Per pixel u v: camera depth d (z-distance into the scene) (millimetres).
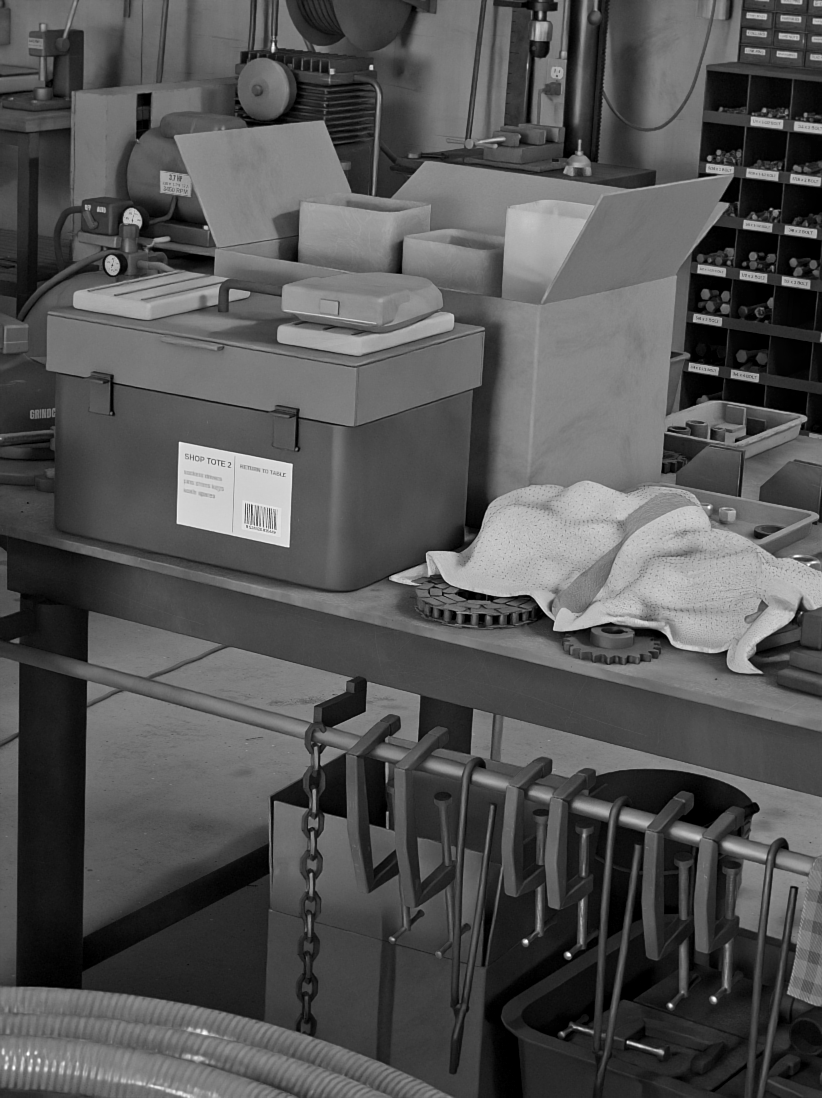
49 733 3331
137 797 4529
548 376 3239
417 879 2945
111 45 7217
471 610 2897
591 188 3660
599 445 3378
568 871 3317
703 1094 2927
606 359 3349
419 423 3069
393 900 3188
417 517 3107
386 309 2954
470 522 3315
